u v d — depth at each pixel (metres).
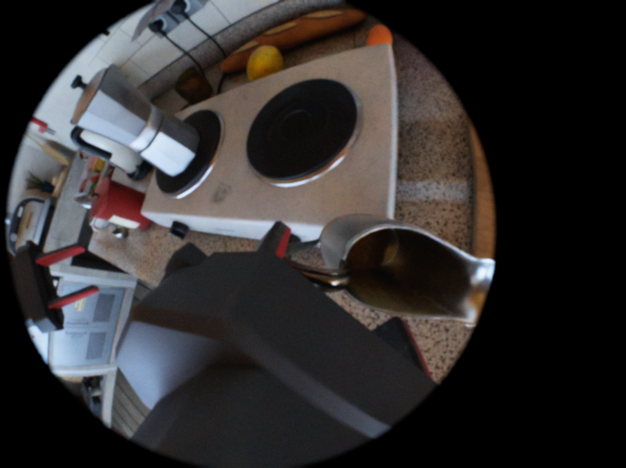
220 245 0.395
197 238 0.437
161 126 0.321
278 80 0.318
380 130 0.209
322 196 0.227
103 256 0.690
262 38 0.435
